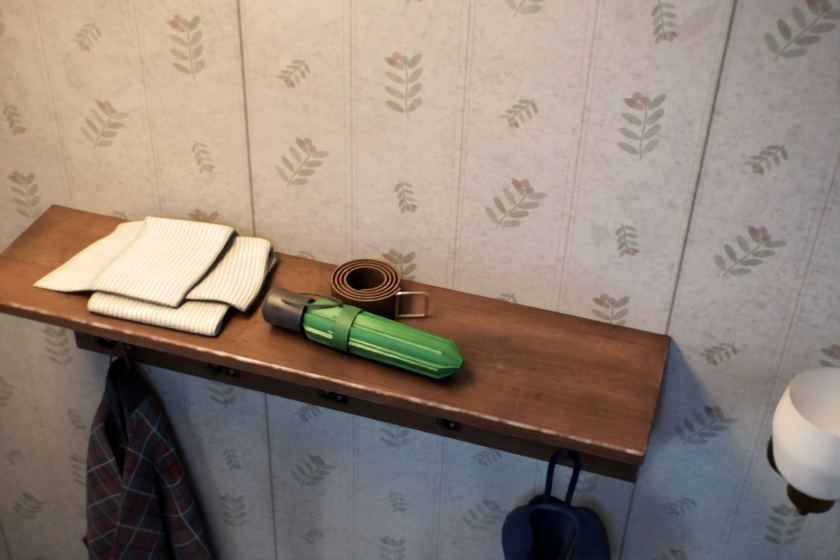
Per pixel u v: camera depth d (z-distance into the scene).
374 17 1.234
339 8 1.241
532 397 1.261
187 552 1.785
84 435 1.809
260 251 1.417
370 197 1.374
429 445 1.588
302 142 1.357
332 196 1.390
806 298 1.273
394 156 1.330
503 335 1.346
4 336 1.728
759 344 1.327
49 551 2.030
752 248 1.258
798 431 1.179
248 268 1.398
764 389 1.362
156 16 1.318
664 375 1.395
